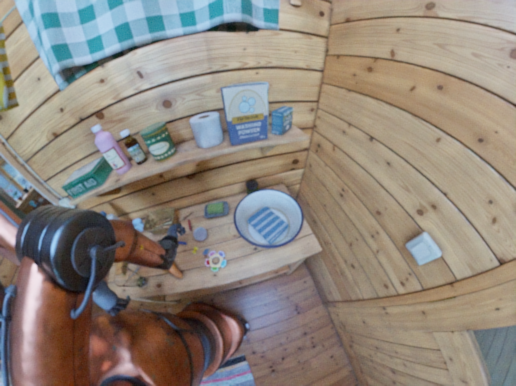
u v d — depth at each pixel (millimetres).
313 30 310
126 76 275
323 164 675
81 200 361
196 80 375
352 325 633
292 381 608
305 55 383
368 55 248
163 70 313
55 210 75
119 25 59
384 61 218
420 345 216
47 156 277
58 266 57
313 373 629
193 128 419
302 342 800
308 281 1121
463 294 133
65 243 67
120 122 370
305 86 484
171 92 375
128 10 51
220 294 1085
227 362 719
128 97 333
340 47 314
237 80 415
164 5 66
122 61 237
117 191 541
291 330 870
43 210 68
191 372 235
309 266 1157
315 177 781
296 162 816
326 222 777
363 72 294
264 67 406
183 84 370
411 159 262
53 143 268
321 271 948
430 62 122
